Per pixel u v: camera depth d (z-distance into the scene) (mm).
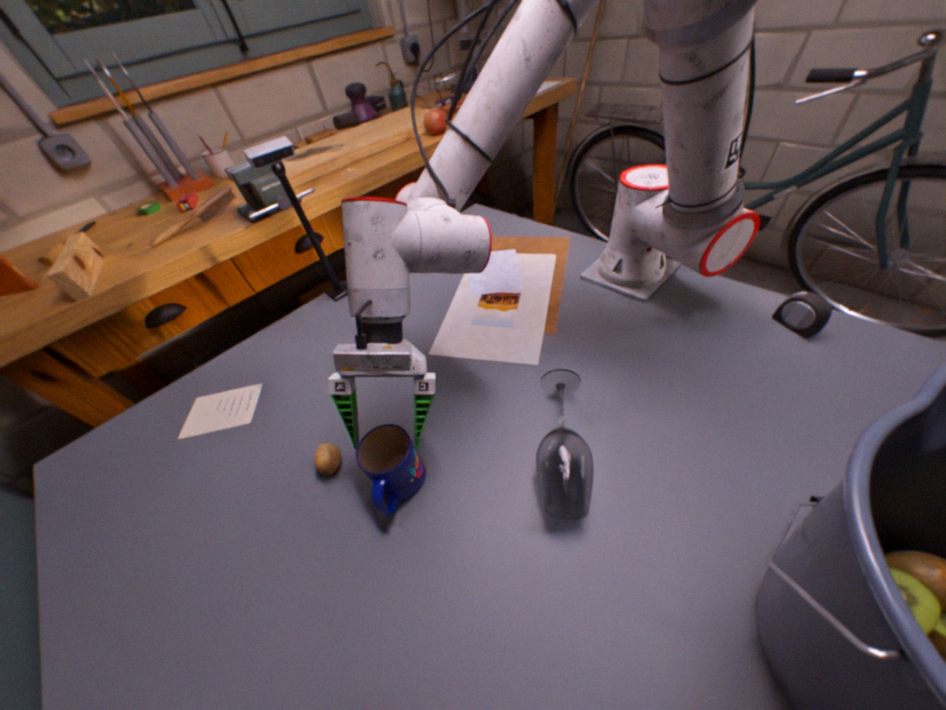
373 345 427
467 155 486
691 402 597
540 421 613
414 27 1590
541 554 475
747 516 472
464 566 479
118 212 1174
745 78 419
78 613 507
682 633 402
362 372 469
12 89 952
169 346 1510
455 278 940
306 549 523
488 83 455
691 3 347
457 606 449
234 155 1361
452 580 469
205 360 1378
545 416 618
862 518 221
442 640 428
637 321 741
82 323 807
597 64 1892
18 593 632
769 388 594
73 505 630
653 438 563
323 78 1443
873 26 1229
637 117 1524
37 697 550
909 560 352
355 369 418
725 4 343
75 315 793
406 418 656
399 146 1233
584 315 776
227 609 484
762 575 427
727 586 425
